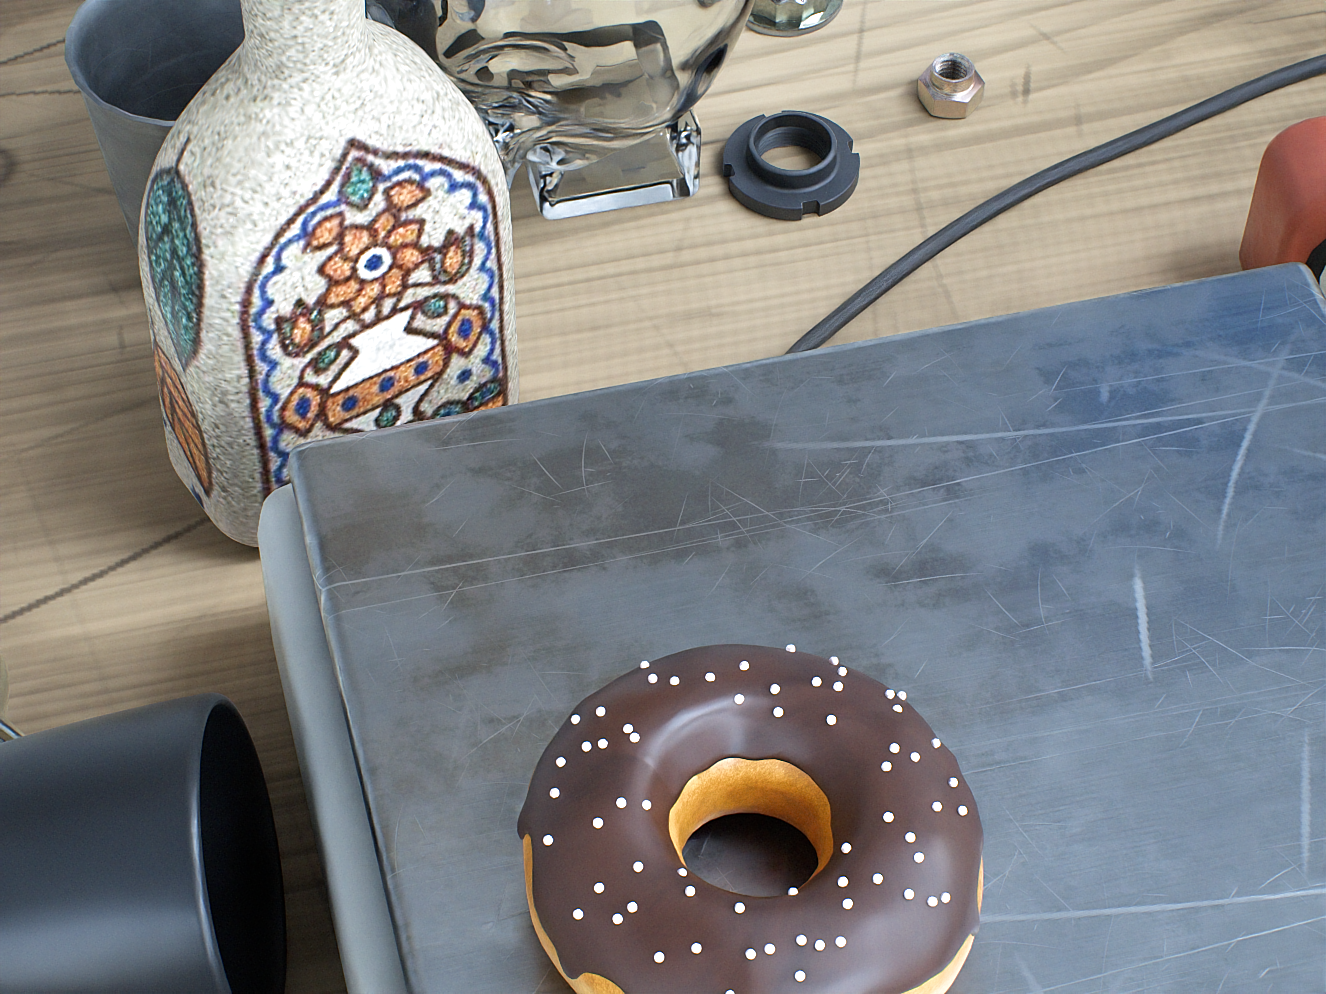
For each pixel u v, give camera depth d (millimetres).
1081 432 796
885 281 965
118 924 739
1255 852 719
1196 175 1003
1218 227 989
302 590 792
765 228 986
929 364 810
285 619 791
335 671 753
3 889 744
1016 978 698
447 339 870
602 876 667
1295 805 727
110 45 936
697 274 973
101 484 919
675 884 665
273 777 856
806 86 1026
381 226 823
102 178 995
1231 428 798
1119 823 724
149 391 941
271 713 869
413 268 840
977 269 976
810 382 805
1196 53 1038
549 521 776
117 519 911
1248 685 748
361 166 808
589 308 964
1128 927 707
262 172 795
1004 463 790
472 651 751
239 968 811
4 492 916
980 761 734
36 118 1012
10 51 1031
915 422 798
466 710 741
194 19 948
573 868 670
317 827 781
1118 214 992
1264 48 1040
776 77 1028
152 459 925
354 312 839
